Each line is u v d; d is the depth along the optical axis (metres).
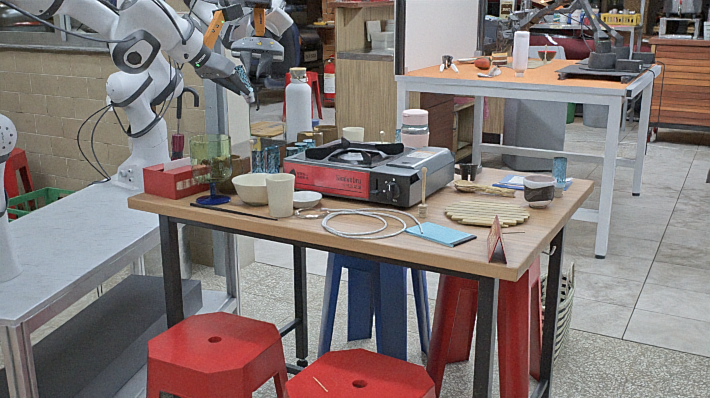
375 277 2.179
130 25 1.563
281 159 1.995
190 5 2.087
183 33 1.609
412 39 3.773
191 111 3.118
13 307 1.470
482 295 1.372
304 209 1.601
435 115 4.413
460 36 4.398
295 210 1.611
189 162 1.768
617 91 3.150
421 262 1.367
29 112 3.638
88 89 3.391
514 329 2.042
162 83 2.279
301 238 1.491
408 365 1.504
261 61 1.844
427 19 3.914
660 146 5.813
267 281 3.127
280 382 1.634
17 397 1.475
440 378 2.148
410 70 3.803
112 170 3.448
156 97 2.284
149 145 2.298
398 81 3.645
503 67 4.006
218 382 1.484
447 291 2.099
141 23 1.564
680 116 5.766
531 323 2.284
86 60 3.351
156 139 2.303
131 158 2.340
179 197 1.699
